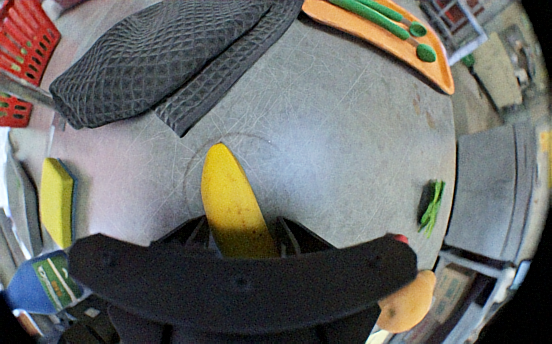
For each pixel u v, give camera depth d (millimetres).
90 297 82
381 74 142
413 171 129
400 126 135
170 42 108
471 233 400
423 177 128
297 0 129
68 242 94
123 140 127
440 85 128
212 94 128
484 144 452
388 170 128
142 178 123
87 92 82
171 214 120
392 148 131
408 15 147
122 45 96
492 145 372
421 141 133
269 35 138
